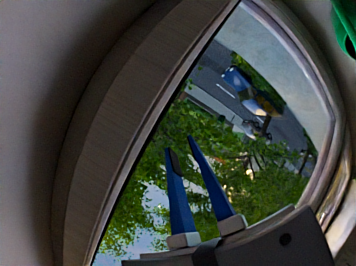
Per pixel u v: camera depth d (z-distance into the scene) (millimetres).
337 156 257
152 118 147
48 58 60
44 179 116
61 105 110
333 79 213
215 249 54
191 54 143
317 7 105
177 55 133
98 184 133
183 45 133
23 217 66
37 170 97
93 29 88
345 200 384
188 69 169
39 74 60
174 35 130
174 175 123
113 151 133
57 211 142
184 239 75
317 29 164
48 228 134
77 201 129
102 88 142
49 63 65
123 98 129
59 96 100
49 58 61
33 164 88
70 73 99
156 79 133
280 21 179
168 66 133
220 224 72
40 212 109
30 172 84
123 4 95
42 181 111
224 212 78
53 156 128
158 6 138
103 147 130
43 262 93
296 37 187
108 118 128
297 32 175
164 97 146
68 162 142
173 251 75
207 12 132
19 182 65
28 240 66
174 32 129
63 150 139
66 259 129
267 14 183
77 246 133
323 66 195
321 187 261
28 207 79
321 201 280
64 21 51
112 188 141
